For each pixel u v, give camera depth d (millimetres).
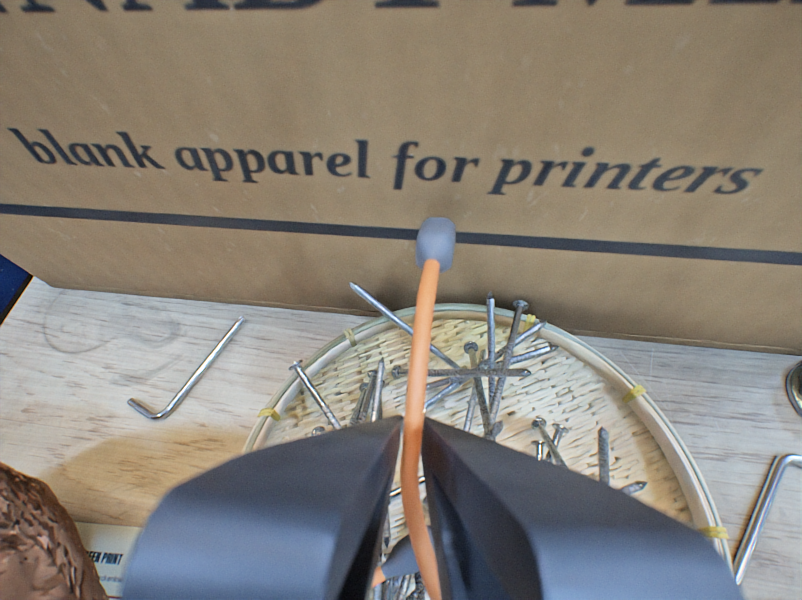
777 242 149
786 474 191
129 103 135
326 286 223
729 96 107
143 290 262
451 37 104
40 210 197
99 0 107
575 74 107
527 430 209
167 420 226
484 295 208
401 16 101
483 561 78
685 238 153
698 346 223
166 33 113
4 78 134
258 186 162
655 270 172
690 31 95
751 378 214
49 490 146
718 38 96
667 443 173
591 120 118
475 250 177
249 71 119
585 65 105
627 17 94
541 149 128
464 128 126
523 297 205
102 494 210
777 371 214
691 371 218
